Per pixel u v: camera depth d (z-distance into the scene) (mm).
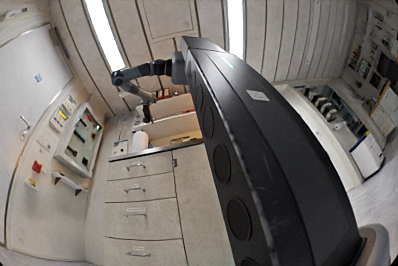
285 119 214
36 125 625
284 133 185
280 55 1636
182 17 1149
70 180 946
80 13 733
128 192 640
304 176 133
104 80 1484
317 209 100
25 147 464
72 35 879
